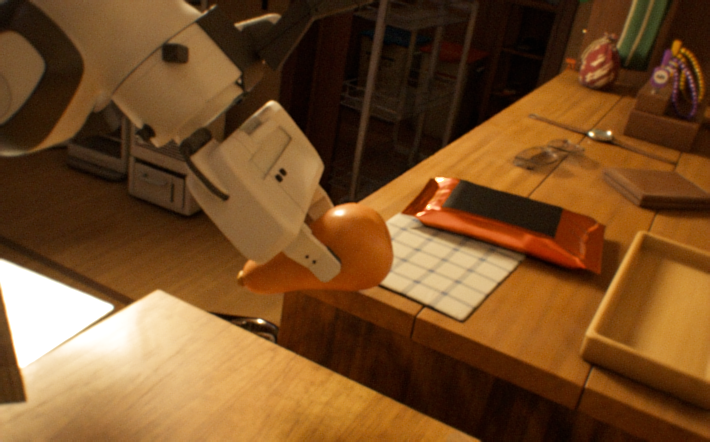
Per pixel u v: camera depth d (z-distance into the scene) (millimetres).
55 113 485
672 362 566
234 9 2659
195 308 625
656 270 710
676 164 1058
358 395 556
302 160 577
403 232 704
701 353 585
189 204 2529
